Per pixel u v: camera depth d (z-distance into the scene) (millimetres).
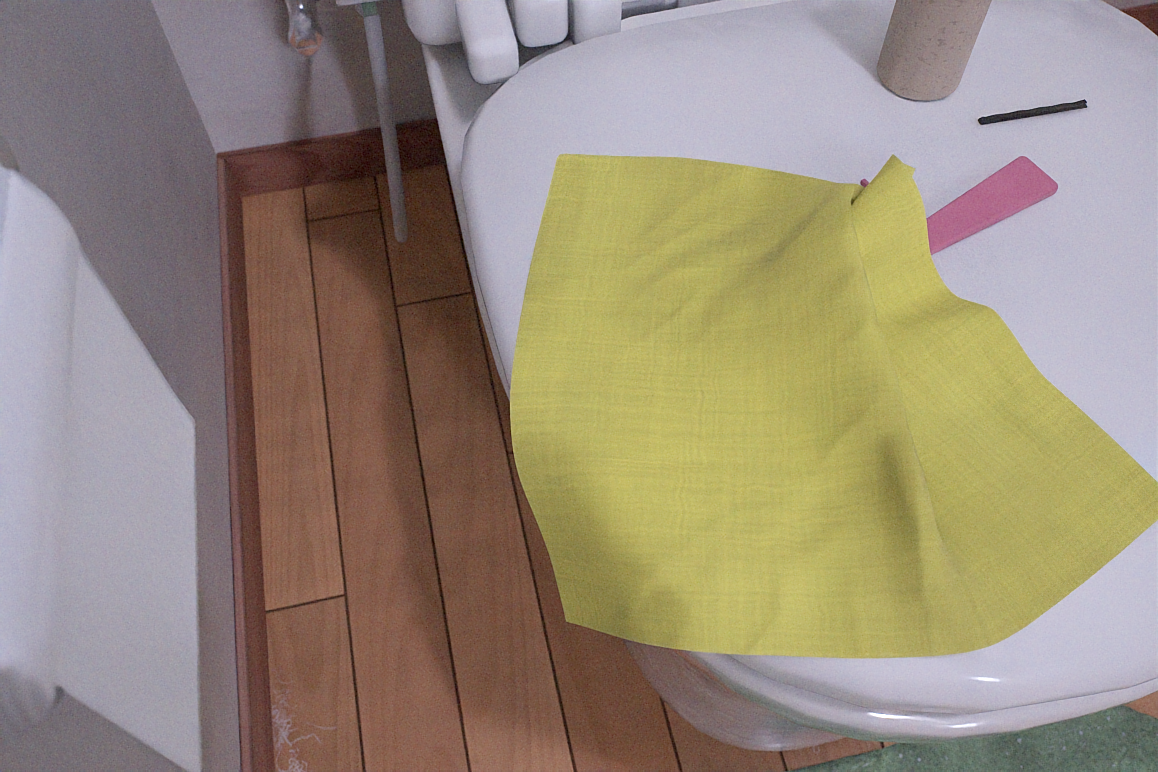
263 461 871
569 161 458
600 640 783
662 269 417
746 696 404
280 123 983
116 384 253
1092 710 378
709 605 348
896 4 456
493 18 501
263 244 1006
